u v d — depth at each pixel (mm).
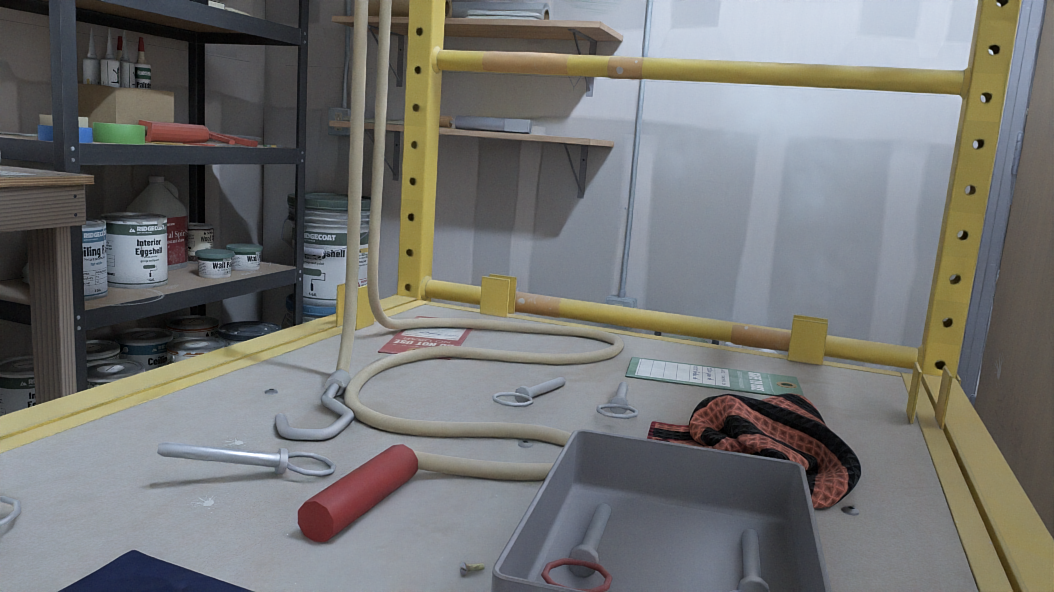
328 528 447
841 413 758
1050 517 1652
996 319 2261
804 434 595
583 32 2443
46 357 1754
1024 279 2049
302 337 887
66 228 1709
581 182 2703
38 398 1784
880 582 453
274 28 2411
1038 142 2078
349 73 2944
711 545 474
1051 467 1685
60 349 1736
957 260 896
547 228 2774
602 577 430
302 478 533
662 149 2596
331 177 3040
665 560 453
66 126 1788
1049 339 1804
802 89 2422
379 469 500
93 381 2065
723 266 2588
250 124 3038
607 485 538
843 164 2416
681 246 2624
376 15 2638
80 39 2299
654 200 2631
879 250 2419
